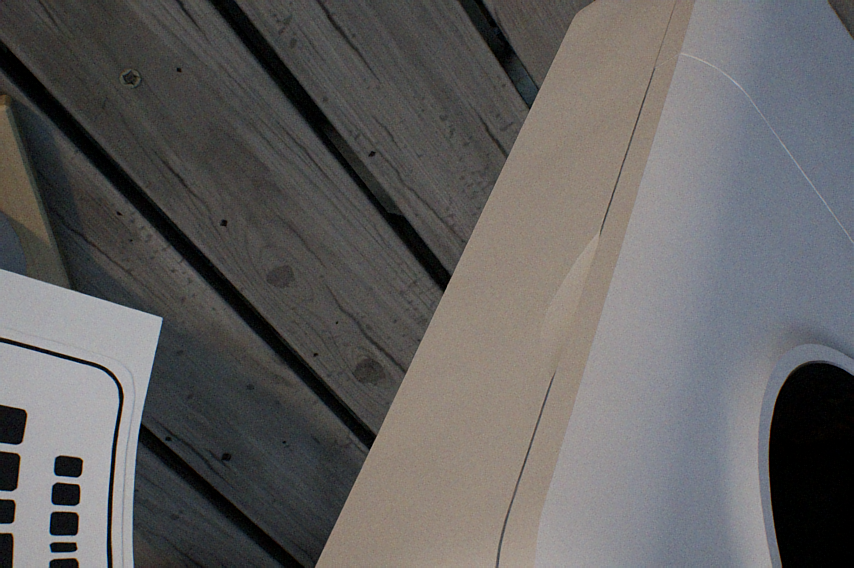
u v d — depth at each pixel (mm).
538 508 77
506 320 103
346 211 517
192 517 594
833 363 111
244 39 473
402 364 569
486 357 100
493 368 97
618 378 87
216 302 528
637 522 79
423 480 91
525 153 134
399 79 489
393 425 102
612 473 80
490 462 86
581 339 91
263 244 518
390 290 545
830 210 130
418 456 94
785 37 143
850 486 102
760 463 91
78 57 456
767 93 130
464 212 530
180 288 521
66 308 83
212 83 473
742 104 123
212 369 548
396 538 87
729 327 100
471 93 499
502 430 88
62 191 484
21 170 463
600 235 103
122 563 79
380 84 488
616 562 75
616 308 92
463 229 535
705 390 92
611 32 147
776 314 108
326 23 469
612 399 85
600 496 78
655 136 112
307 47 473
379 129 499
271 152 495
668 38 131
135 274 512
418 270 542
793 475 95
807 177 129
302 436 580
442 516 84
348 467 598
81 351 82
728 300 102
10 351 80
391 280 542
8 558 76
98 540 79
